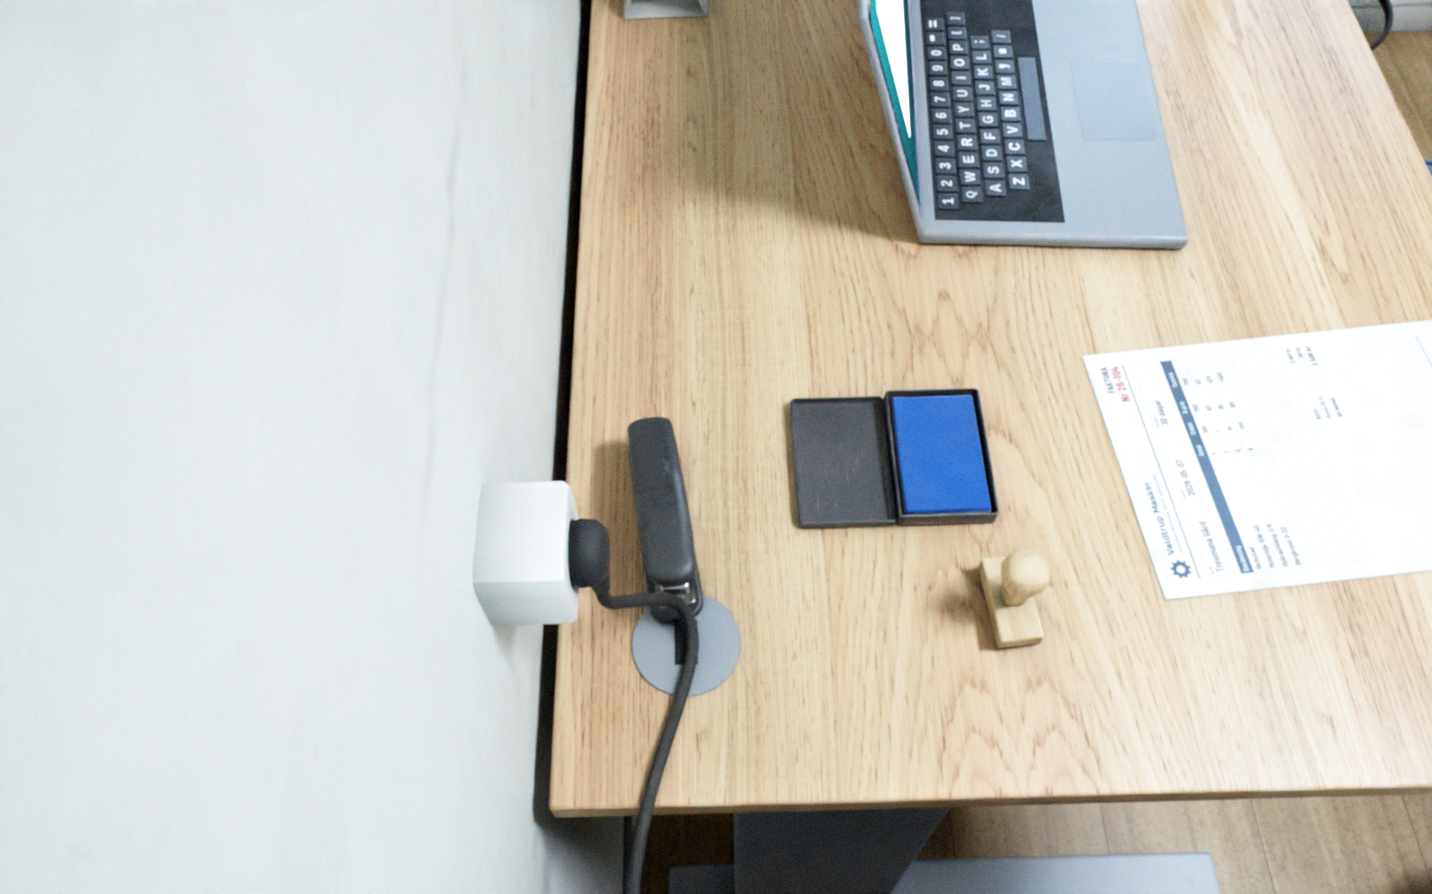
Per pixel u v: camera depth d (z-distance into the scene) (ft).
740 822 3.082
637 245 3.141
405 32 1.582
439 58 1.777
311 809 1.142
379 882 1.356
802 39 3.569
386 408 1.441
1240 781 2.352
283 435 1.097
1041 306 3.004
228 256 0.985
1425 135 6.591
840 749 2.403
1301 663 2.482
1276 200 3.182
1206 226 3.137
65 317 0.735
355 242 1.335
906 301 3.021
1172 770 2.367
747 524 2.684
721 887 4.396
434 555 1.660
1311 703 2.435
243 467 1.003
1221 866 4.526
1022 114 3.303
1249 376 2.871
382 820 1.375
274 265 1.087
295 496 1.124
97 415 0.769
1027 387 2.871
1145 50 3.438
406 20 1.589
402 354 1.521
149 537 0.835
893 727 2.425
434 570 1.657
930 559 2.628
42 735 0.697
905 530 2.668
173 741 0.862
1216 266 3.063
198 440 0.918
